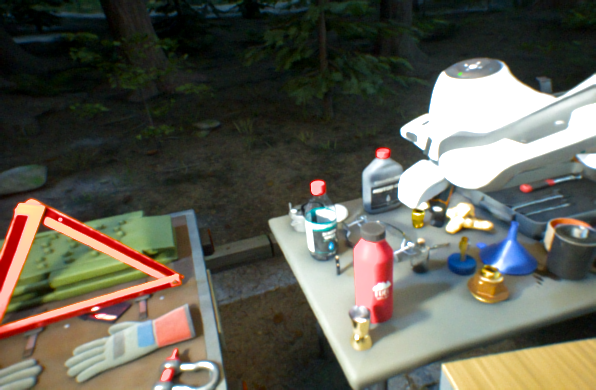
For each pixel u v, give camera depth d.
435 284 0.901
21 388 0.882
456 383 0.684
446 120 0.583
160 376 0.884
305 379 1.478
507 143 0.444
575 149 0.403
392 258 0.735
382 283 0.747
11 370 0.915
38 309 1.104
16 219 0.872
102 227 1.296
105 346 0.943
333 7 2.935
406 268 0.954
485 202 1.127
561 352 0.730
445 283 0.902
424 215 1.159
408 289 0.891
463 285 0.894
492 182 0.490
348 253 1.019
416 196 0.675
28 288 1.080
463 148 0.487
